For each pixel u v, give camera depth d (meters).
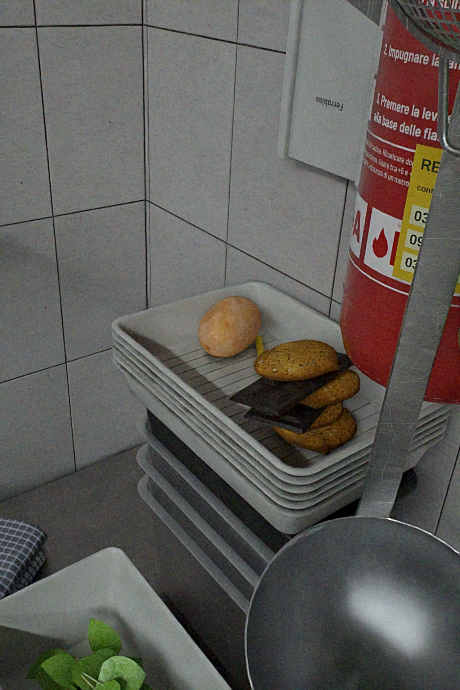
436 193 0.301
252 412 0.640
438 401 0.492
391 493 0.419
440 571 0.439
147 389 0.715
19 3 0.826
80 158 0.964
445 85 0.262
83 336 1.105
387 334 0.481
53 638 0.876
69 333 1.085
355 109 0.631
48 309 1.041
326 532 0.442
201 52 0.848
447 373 0.472
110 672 0.775
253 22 0.758
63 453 1.189
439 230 0.312
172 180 0.984
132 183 1.035
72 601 0.875
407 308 0.338
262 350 0.784
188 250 1.003
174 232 1.020
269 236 0.841
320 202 0.752
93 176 0.989
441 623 0.441
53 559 1.021
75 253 1.027
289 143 0.715
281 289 0.851
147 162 1.026
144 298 1.148
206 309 0.821
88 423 1.194
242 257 0.899
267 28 0.743
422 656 0.442
